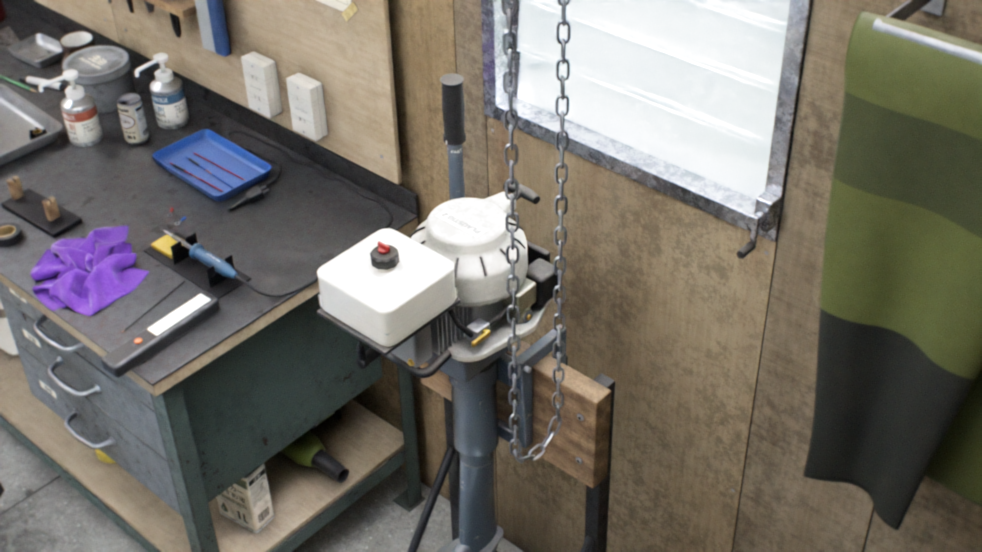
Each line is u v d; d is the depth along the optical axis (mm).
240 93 2747
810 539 2238
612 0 2010
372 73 2388
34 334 2592
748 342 2108
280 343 2513
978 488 1758
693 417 2297
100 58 2919
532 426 2155
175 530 2755
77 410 2635
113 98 2902
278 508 2796
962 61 1443
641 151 2116
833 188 1634
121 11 2933
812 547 2245
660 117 2062
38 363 2665
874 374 1747
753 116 1927
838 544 2194
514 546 2961
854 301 1690
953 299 1580
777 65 1851
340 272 1780
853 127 1574
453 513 2584
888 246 1623
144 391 2320
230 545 2718
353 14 2337
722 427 2256
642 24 1988
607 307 2315
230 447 2527
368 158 2532
